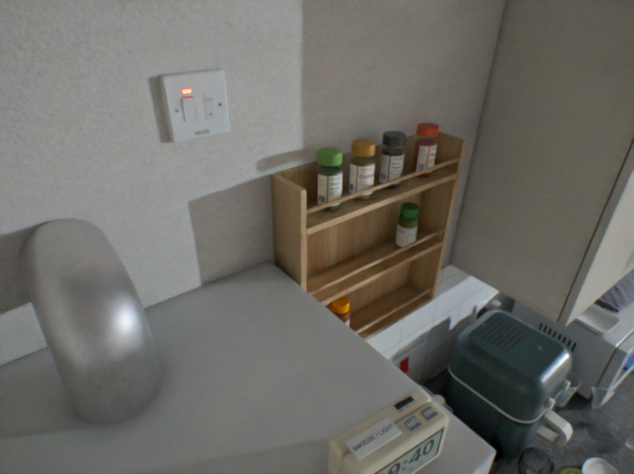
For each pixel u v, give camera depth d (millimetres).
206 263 685
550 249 963
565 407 1392
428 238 925
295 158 708
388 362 559
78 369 435
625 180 807
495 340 1219
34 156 477
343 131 750
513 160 967
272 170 689
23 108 452
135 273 614
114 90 498
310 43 634
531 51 867
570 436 1304
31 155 474
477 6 832
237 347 579
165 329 608
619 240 963
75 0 442
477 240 1113
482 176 1043
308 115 687
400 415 417
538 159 922
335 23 647
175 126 550
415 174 797
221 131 593
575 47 804
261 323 620
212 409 495
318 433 470
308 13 612
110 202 549
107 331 436
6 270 508
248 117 621
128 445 456
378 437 395
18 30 424
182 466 437
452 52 843
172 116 543
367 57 713
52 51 447
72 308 427
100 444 457
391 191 800
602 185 839
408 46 762
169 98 531
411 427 404
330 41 655
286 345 583
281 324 619
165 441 460
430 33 782
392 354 1225
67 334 426
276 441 461
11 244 499
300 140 699
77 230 500
